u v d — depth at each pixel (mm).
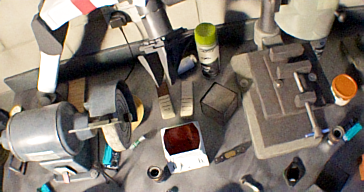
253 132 770
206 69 876
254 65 657
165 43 562
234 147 787
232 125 822
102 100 598
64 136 626
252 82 851
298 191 689
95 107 594
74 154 676
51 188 806
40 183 820
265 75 638
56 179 801
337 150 721
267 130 762
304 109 565
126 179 789
